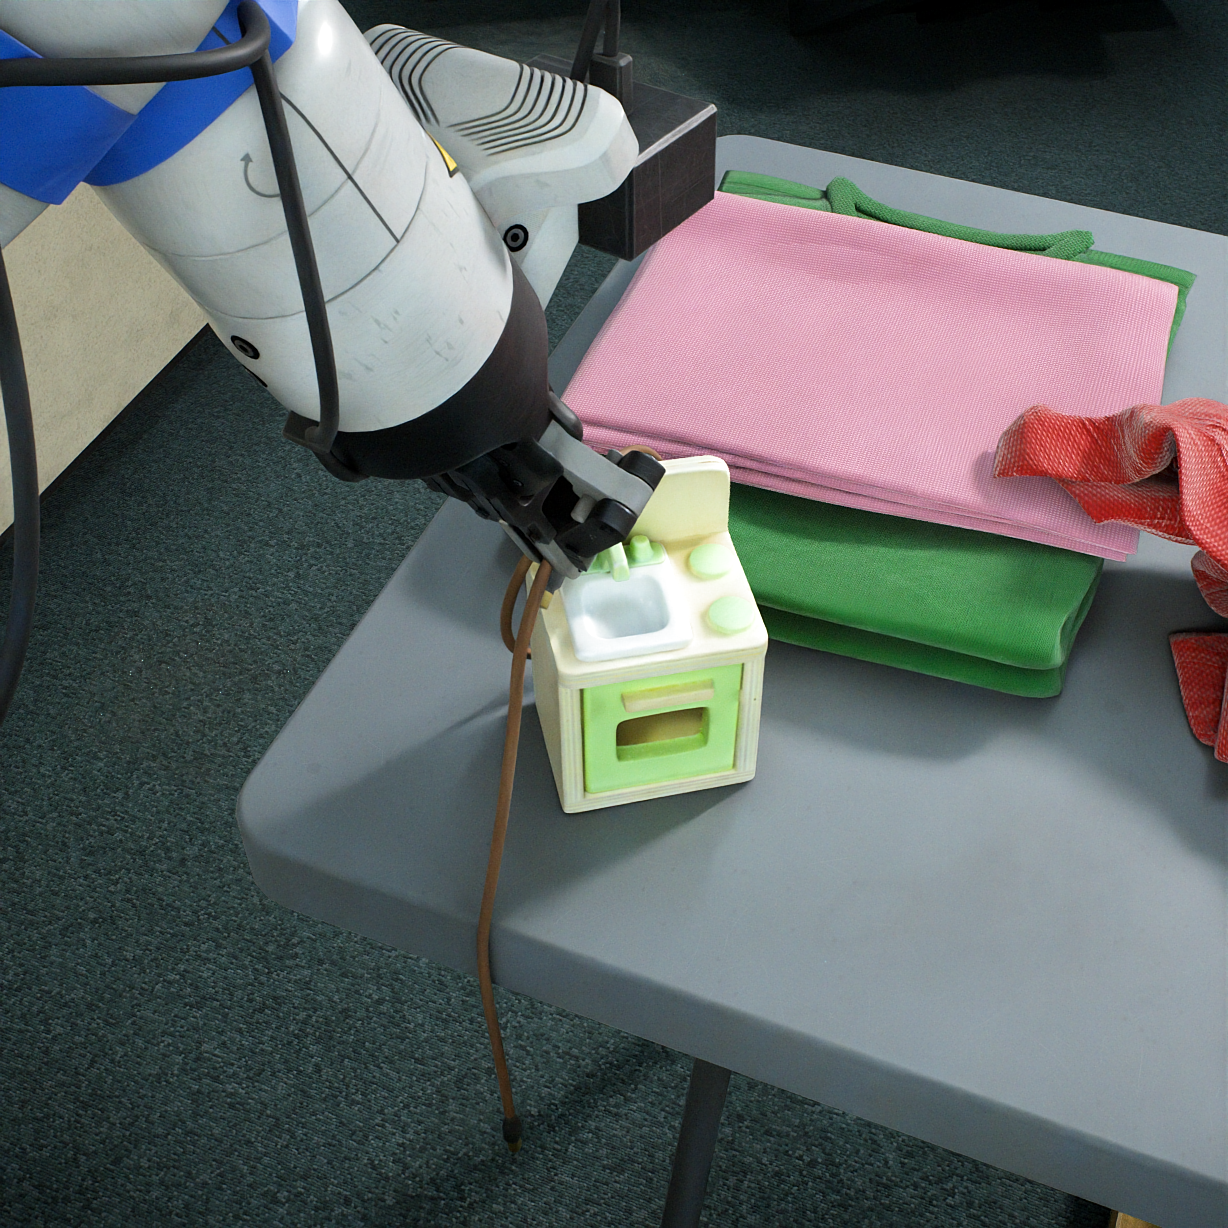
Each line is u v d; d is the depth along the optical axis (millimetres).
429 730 732
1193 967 650
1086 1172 615
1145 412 755
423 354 415
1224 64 2651
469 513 829
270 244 367
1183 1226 614
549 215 478
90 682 1731
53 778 1643
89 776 1645
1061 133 2502
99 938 1516
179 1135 1384
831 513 785
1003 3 2507
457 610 782
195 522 1900
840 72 2627
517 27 2724
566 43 2688
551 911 667
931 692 748
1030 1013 636
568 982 666
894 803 705
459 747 725
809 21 2591
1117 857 686
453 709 740
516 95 438
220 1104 1404
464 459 457
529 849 688
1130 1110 608
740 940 658
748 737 688
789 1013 635
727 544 678
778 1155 1375
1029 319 864
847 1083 637
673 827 696
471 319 422
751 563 760
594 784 691
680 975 647
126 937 1517
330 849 687
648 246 490
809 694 747
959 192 1035
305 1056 1435
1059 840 692
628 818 699
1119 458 763
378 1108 1402
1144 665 761
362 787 710
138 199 355
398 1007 1469
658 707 654
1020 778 715
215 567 1850
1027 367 839
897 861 684
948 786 712
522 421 461
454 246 408
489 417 449
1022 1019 634
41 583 1831
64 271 1715
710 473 658
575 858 685
